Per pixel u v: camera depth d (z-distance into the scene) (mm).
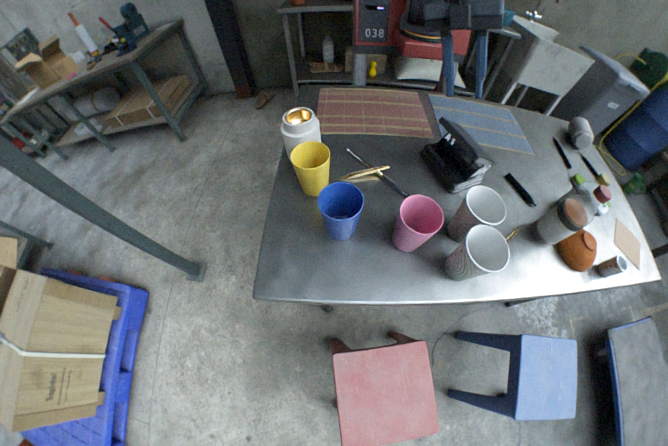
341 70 1461
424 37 536
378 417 505
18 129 1618
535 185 501
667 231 1210
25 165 289
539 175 518
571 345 555
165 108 1335
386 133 561
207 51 1522
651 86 1036
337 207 426
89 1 873
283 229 439
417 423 493
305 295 382
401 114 602
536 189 495
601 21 918
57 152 1511
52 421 401
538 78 1108
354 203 397
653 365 640
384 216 452
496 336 710
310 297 381
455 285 389
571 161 557
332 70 1456
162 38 1124
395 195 476
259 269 402
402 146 544
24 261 932
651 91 1012
